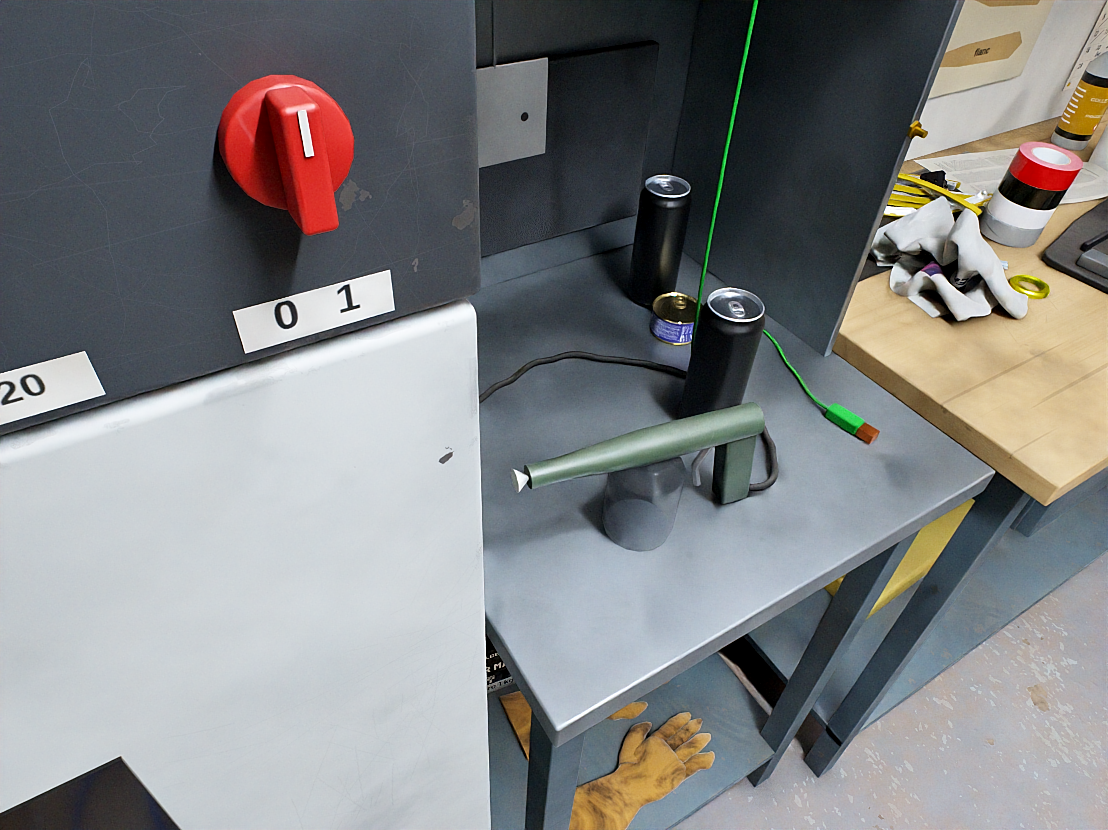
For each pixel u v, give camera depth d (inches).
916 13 28.53
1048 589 63.72
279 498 11.05
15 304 7.54
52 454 8.74
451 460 12.60
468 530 14.10
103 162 7.19
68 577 9.91
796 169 35.90
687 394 32.63
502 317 39.68
